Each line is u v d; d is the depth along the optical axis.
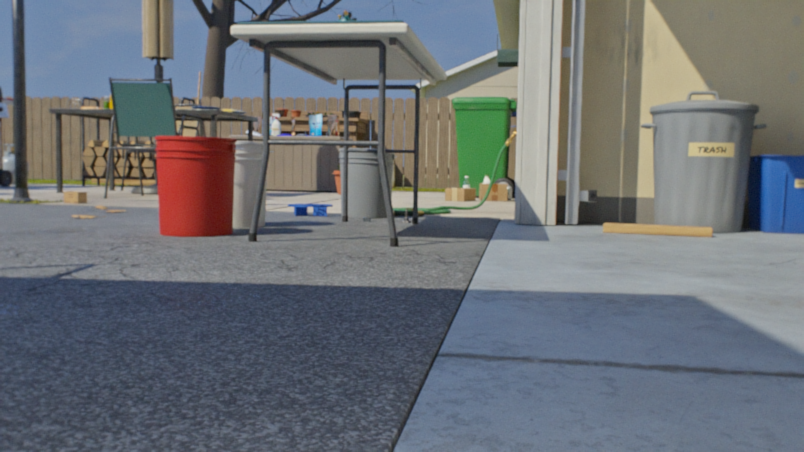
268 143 2.535
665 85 3.752
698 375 0.964
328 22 2.405
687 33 3.719
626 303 1.486
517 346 1.105
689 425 0.771
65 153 10.255
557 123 3.530
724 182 3.269
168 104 5.405
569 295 1.570
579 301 1.499
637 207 3.815
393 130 9.489
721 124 3.232
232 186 2.800
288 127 9.109
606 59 3.790
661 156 3.411
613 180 3.825
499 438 0.724
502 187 6.299
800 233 3.340
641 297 1.562
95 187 7.877
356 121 9.008
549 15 3.491
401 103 9.448
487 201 6.259
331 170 7.558
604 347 1.109
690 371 0.983
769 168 3.328
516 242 2.713
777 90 3.669
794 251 2.575
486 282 1.731
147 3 6.311
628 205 3.822
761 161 3.375
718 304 1.494
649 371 0.979
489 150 6.885
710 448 0.708
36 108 10.280
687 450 0.702
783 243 2.872
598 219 3.851
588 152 3.836
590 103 3.818
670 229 3.136
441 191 8.594
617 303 1.484
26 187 4.769
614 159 3.817
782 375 0.980
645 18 3.746
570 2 3.800
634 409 0.820
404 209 4.523
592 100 3.815
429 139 9.421
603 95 3.805
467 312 1.362
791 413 0.817
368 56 2.833
